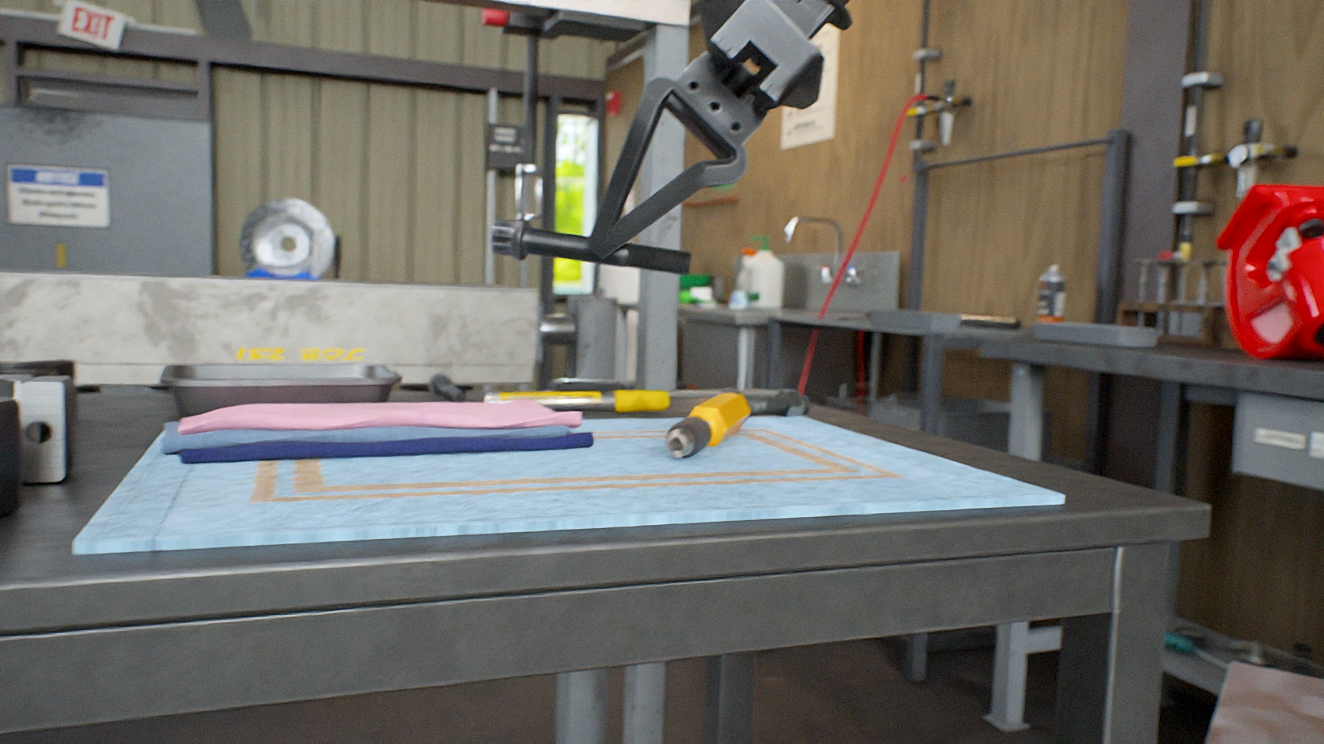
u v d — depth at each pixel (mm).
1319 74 2256
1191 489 2567
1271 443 1717
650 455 593
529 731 2261
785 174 4591
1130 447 2711
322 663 386
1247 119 2421
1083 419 2908
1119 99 2786
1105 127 2833
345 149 6665
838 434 706
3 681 348
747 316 3500
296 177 6576
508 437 586
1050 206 3032
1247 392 1759
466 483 496
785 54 374
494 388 7178
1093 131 2874
